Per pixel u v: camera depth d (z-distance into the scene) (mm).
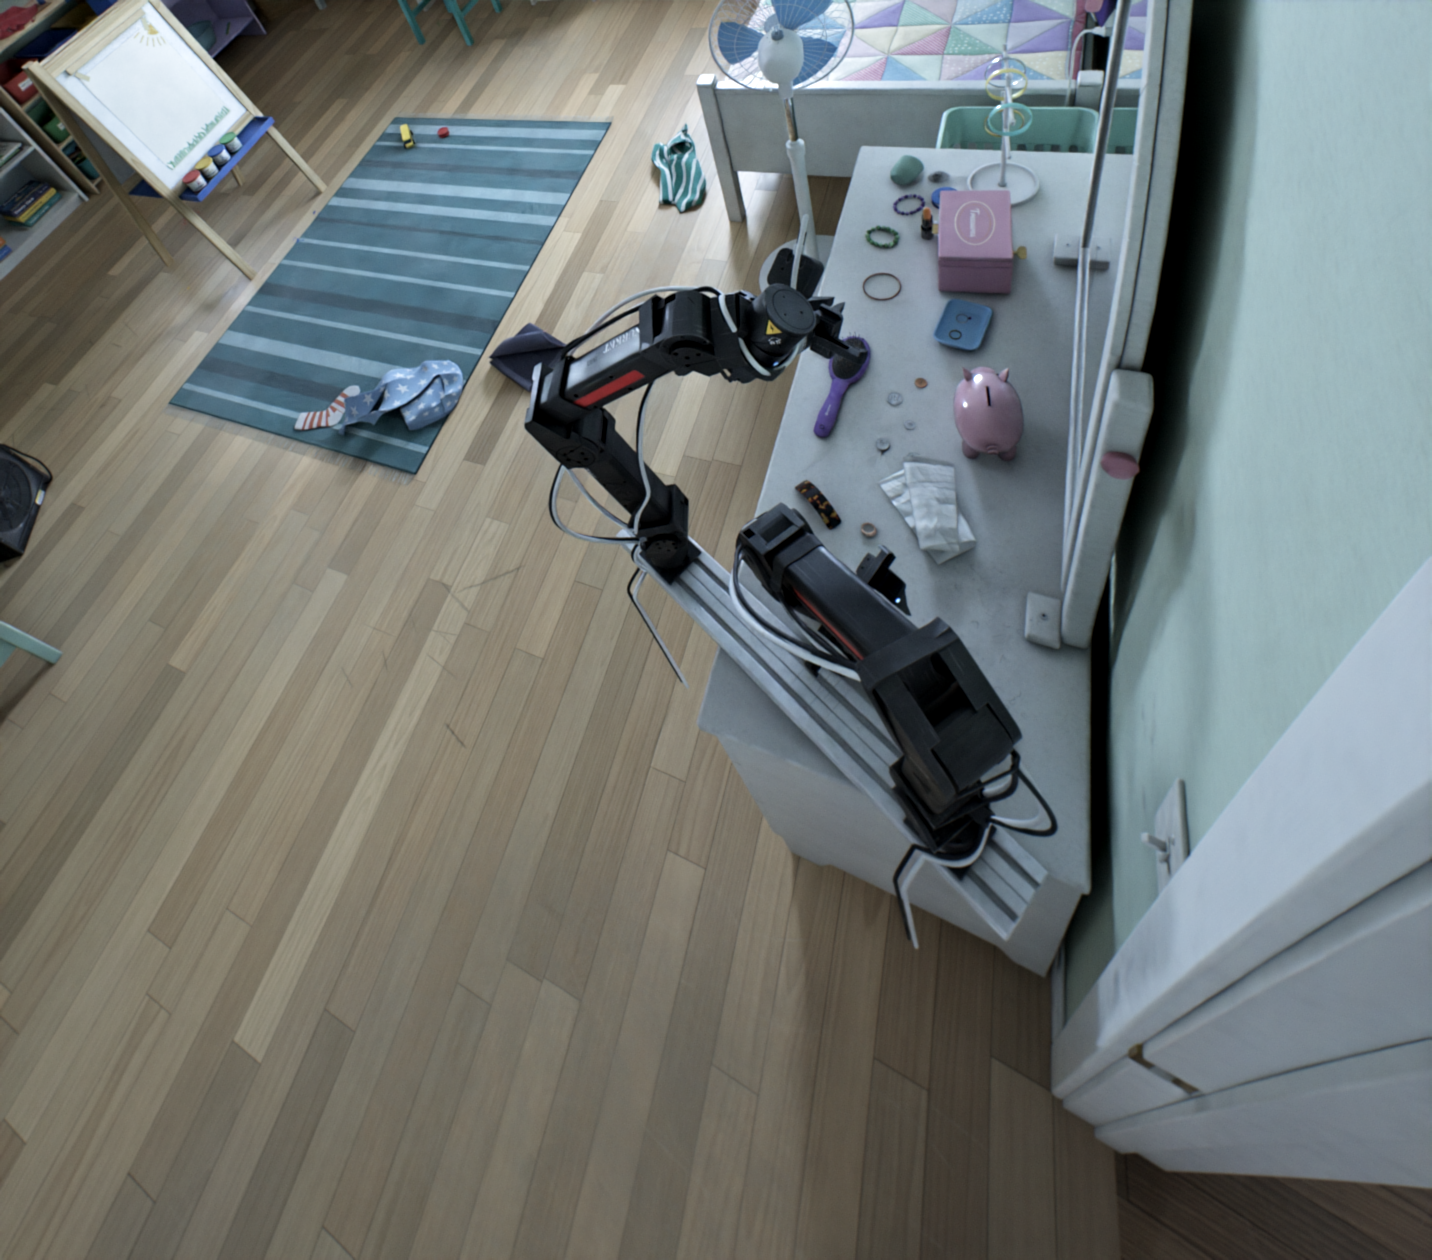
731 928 1642
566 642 2110
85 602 2675
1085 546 921
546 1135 1540
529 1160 1528
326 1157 1618
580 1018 1625
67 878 2109
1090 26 2529
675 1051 1556
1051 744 1041
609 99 3703
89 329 3717
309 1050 1727
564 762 1926
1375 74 393
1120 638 1014
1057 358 1378
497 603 2238
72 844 2162
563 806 1867
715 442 2366
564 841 1822
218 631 2448
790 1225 1395
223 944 1900
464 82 4201
